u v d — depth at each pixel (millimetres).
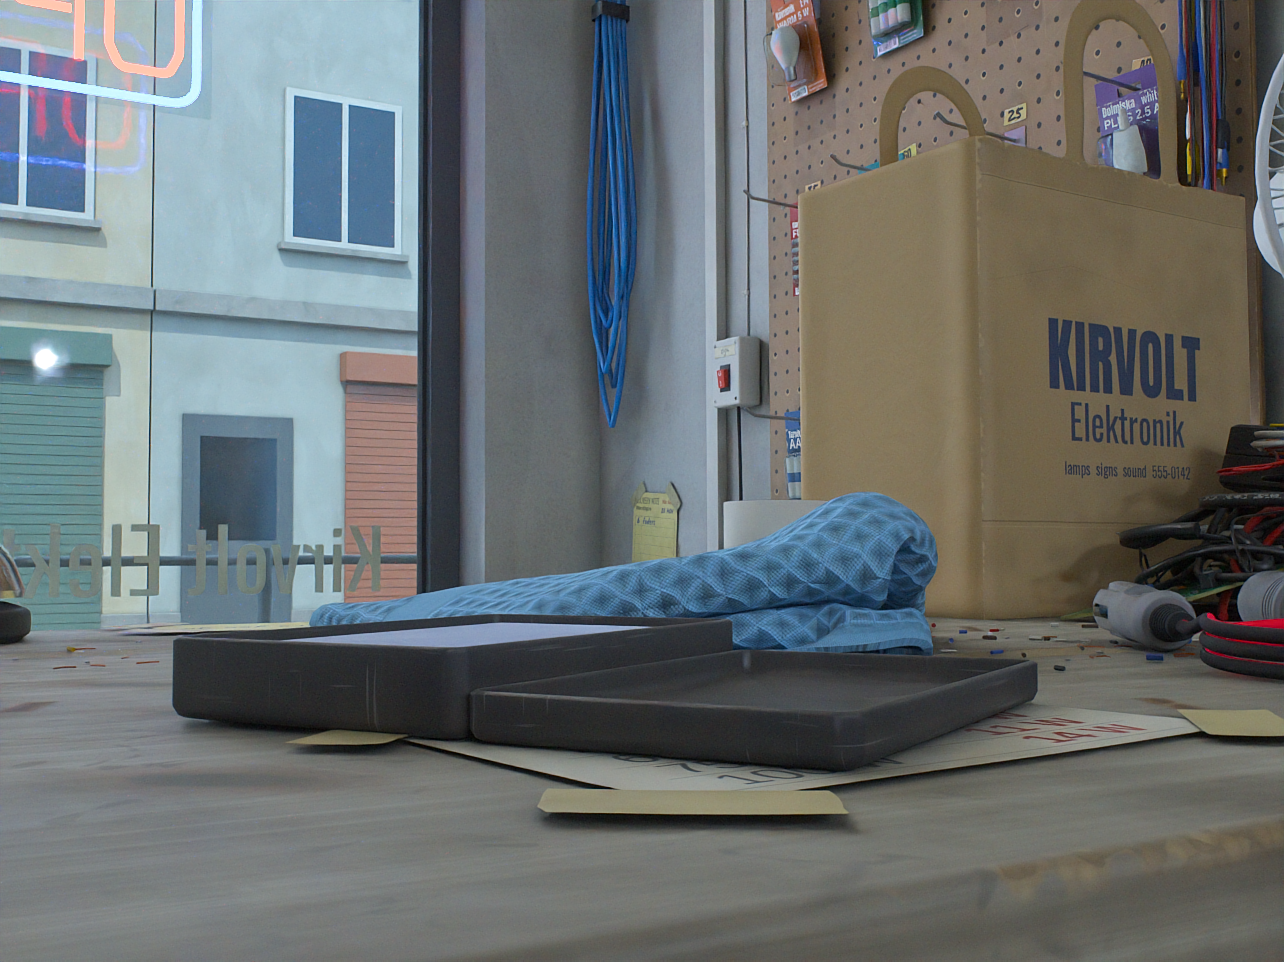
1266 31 1171
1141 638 439
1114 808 177
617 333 2008
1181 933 156
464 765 216
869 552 400
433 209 2155
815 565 400
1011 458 670
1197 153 1177
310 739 234
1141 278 732
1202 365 759
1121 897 151
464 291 2158
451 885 138
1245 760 217
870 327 724
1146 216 737
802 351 769
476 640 284
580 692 262
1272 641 342
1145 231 736
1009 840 158
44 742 244
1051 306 691
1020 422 675
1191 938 157
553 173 2160
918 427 693
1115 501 712
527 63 2145
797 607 414
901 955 135
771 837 160
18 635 518
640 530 2058
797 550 403
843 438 740
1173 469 740
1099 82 1299
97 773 209
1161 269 742
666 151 2022
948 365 677
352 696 245
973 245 665
